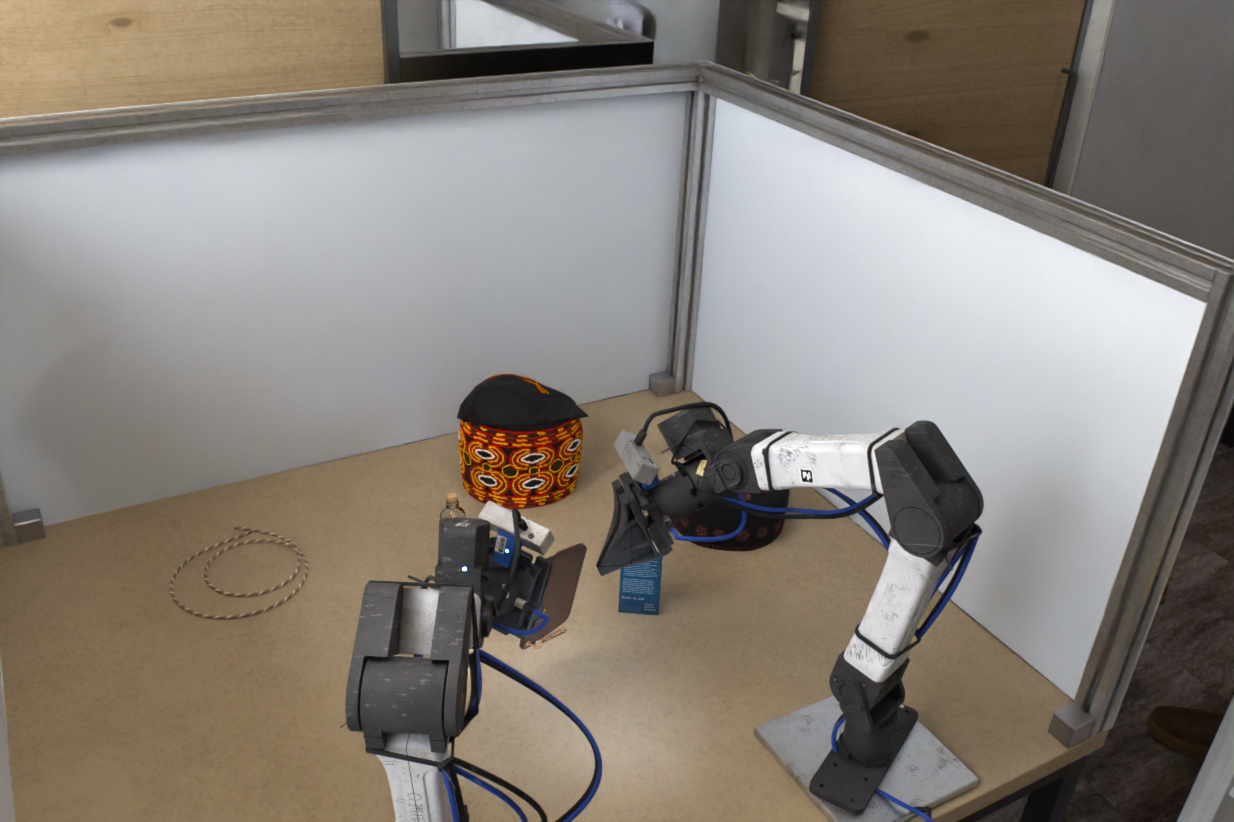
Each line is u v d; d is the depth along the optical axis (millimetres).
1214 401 1162
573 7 1865
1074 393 1367
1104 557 1377
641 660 1510
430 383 1954
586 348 2087
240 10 1648
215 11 1632
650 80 1855
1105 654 1367
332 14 1717
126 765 1304
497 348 1989
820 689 1473
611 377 2149
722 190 1969
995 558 1550
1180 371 1227
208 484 1831
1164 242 1195
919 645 1559
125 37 1588
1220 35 2701
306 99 1583
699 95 1905
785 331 1888
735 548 1737
